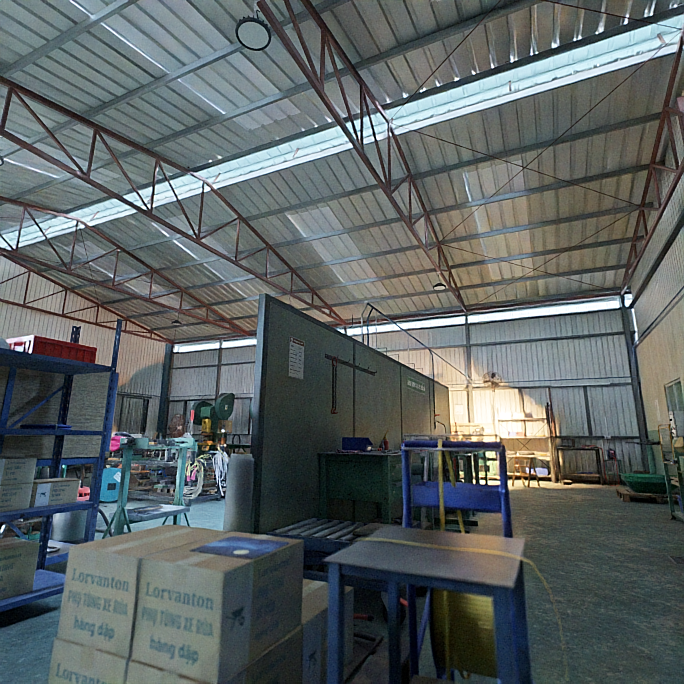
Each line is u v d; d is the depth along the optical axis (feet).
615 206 27.343
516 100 20.923
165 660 3.647
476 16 16.419
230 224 32.029
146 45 16.677
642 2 16.342
